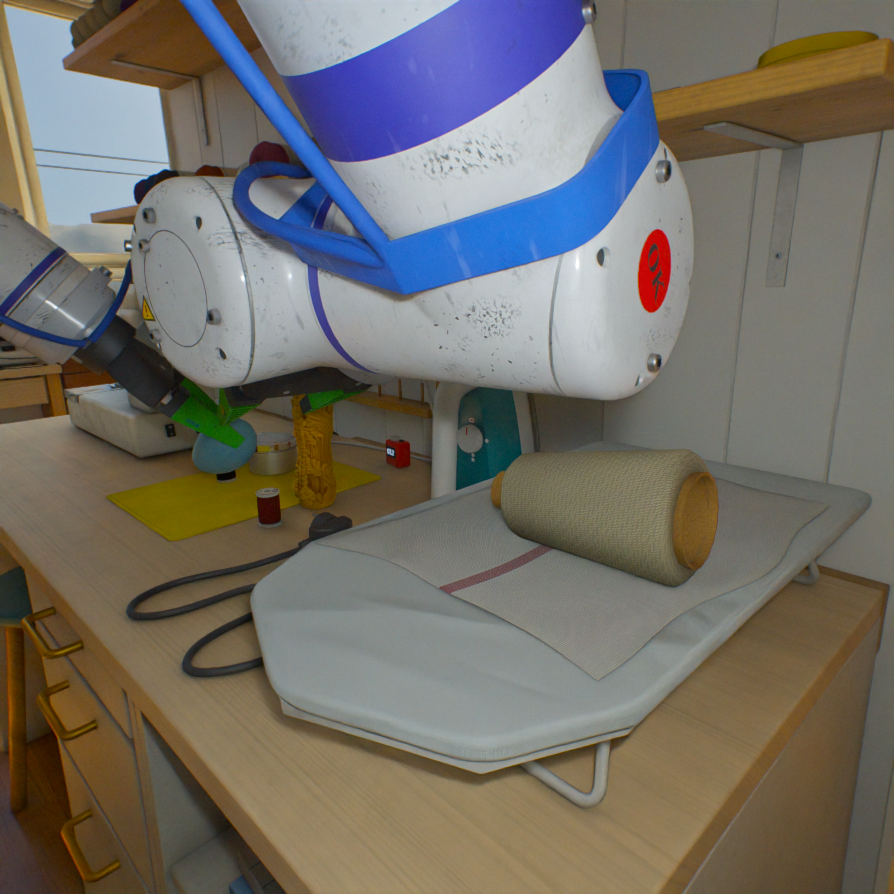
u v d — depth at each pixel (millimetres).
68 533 796
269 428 1302
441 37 171
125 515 850
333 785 400
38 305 575
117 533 792
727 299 695
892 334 599
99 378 2428
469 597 429
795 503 589
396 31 170
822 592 620
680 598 426
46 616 768
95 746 755
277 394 546
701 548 453
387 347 281
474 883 336
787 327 659
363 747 430
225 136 1365
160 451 1109
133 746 640
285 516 833
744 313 685
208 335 299
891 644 651
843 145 598
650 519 410
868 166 588
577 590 440
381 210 216
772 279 654
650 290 239
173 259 299
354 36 172
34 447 1193
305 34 177
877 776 688
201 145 1445
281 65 194
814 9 595
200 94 1391
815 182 618
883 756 679
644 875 339
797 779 504
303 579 465
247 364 302
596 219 203
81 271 607
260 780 405
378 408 1176
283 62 191
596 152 197
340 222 277
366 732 336
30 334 564
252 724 454
